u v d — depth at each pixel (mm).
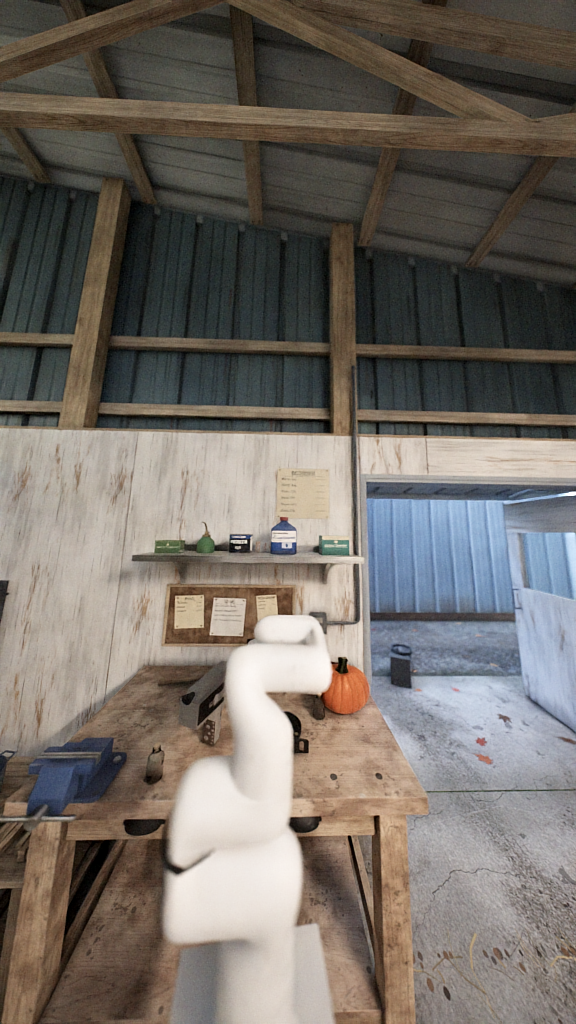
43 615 1244
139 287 1732
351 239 1679
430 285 1807
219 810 323
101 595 1267
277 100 1297
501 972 766
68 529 1314
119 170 1700
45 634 1231
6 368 1614
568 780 1369
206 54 1208
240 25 1088
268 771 336
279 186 1619
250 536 1185
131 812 601
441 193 1506
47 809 548
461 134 864
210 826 314
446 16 961
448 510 4130
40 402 1537
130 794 620
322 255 1817
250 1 957
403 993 597
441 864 1014
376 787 645
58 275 1761
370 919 752
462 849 1063
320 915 750
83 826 640
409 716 1832
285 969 303
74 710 1182
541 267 1761
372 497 2514
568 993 732
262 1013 284
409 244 1782
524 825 1154
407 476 1408
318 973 382
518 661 2650
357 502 1353
